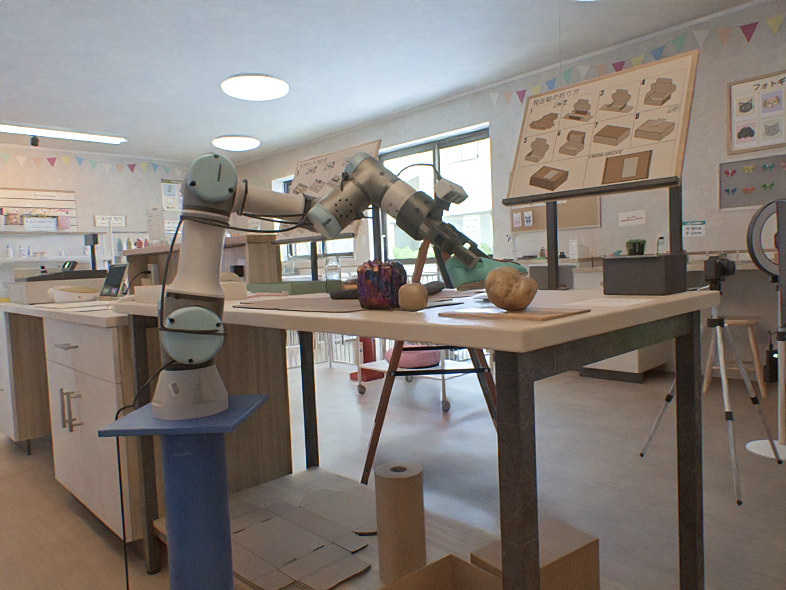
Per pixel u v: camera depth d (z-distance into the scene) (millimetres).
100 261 5698
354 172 1002
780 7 3564
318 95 5250
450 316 849
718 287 2221
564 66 4620
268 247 2047
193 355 872
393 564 1281
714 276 2175
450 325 745
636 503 2032
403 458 2595
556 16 3746
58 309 2106
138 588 1628
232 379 1958
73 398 2035
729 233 3853
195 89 4926
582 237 4614
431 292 1317
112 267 2754
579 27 3945
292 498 1806
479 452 2631
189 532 997
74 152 7107
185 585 1004
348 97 5354
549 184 1245
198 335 874
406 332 802
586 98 1248
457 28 3866
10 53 3978
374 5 3467
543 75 4760
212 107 5493
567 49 4357
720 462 2386
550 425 3001
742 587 1508
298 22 3661
